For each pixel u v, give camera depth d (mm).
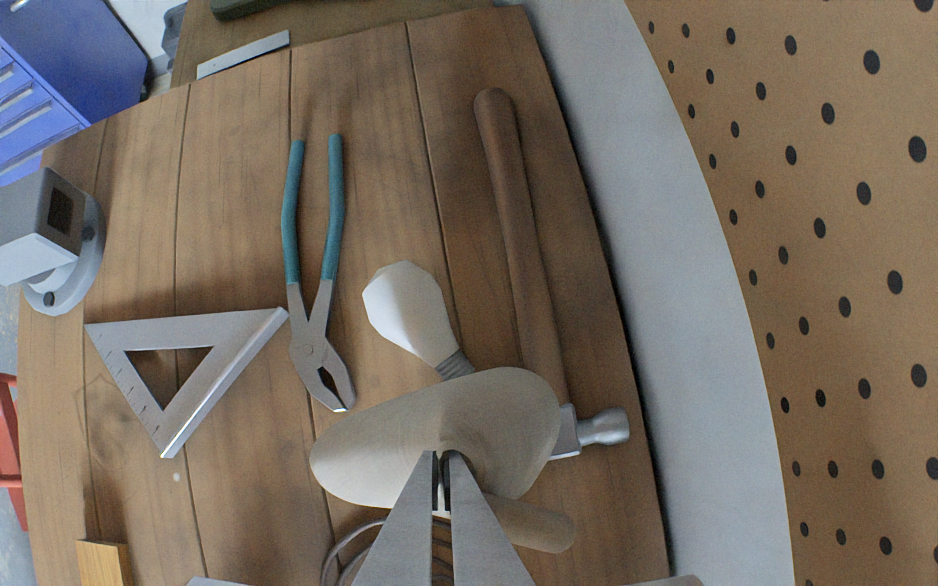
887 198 101
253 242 458
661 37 211
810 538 151
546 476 397
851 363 127
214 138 494
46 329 444
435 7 655
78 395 423
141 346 427
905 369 102
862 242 115
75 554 376
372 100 495
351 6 664
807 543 153
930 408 92
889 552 105
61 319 446
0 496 1224
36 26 881
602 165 431
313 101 499
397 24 524
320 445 271
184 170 485
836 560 133
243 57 642
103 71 1233
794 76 128
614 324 427
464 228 454
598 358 420
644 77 297
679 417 351
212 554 382
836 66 107
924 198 87
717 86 177
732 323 252
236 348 420
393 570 111
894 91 88
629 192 378
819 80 116
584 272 440
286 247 441
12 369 1354
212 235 463
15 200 362
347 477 248
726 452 276
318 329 421
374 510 393
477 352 425
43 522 384
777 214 158
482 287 440
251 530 388
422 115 489
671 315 341
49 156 509
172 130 501
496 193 444
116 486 398
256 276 449
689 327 312
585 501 390
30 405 420
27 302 454
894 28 81
